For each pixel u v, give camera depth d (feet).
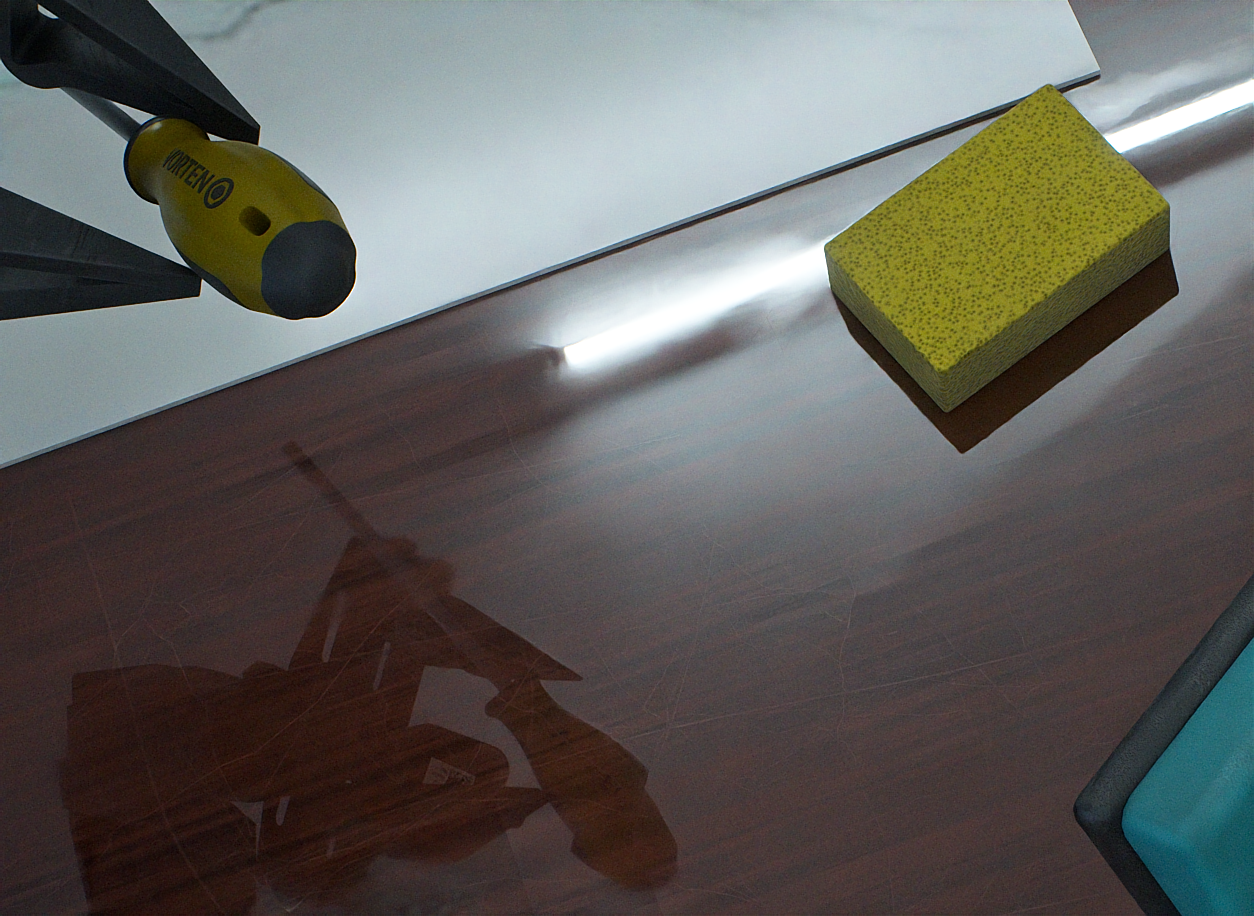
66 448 3.533
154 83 2.950
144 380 3.548
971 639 3.376
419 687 3.398
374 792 3.357
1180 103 3.601
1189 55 3.623
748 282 3.553
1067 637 3.370
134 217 3.626
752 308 3.540
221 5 3.725
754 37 3.660
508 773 3.355
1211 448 3.440
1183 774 2.380
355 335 3.551
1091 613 3.378
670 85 3.644
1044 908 3.261
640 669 3.389
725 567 3.426
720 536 3.440
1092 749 3.321
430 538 3.462
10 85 3.704
